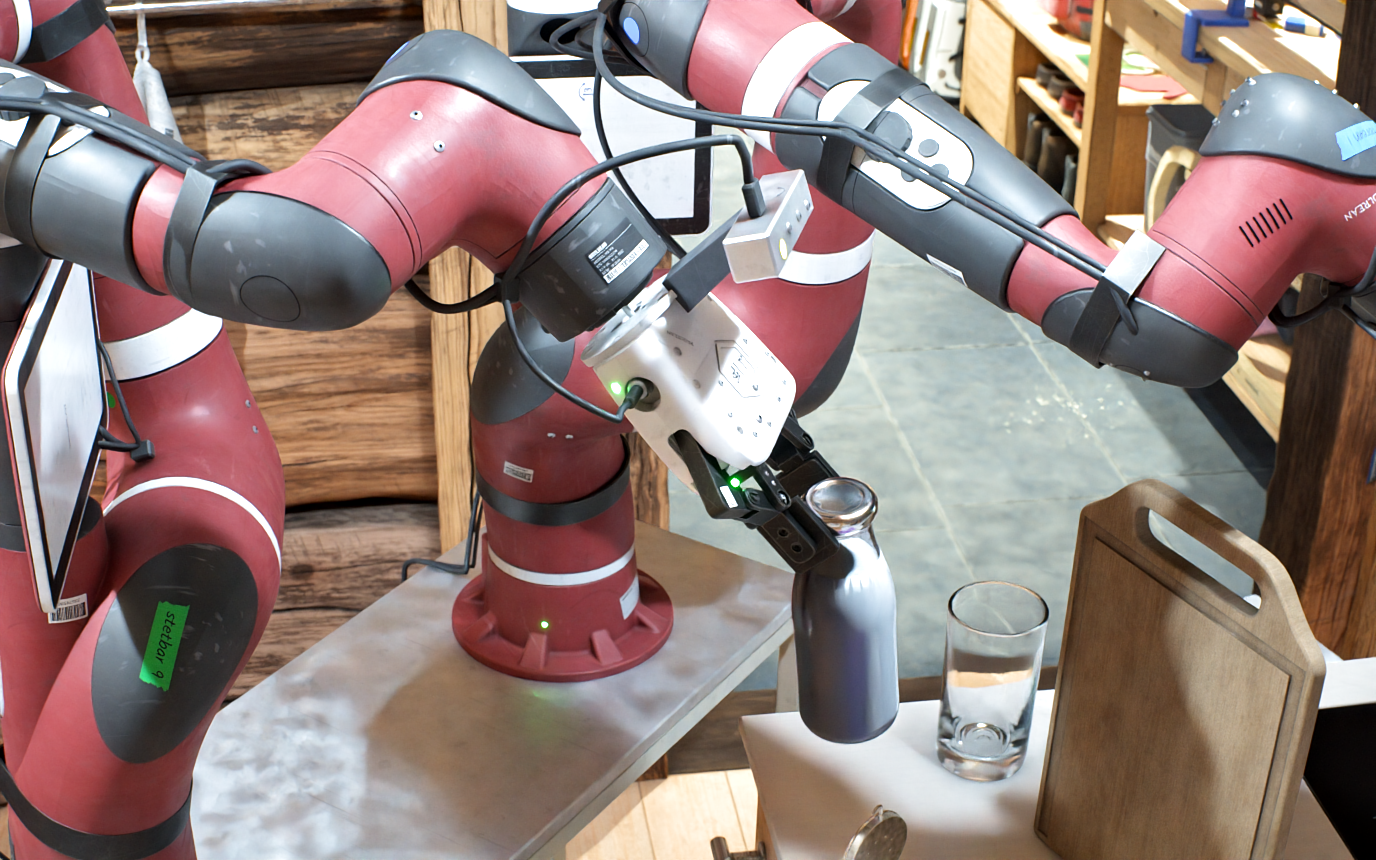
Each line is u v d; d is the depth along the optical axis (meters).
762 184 1.057
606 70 1.188
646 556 1.949
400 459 2.638
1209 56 3.589
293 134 2.440
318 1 2.272
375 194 0.960
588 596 1.759
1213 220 1.073
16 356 1.054
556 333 1.065
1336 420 2.840
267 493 1.344
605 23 1.286
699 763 2.965
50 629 1.211
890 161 1.132
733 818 2.856
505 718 1.703
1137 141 4.520
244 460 1.347
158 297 1.316
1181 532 3.621
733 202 5.047
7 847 2.717
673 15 1.231
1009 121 5.270
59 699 1.225
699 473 1.056
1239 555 1.164
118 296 1.303
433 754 1.653
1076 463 3.850
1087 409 4.060
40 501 1.089
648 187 1.623
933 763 1.502
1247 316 1.081
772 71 1.197
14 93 1.005
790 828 1.429
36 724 1.241
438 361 2.514
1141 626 1.263
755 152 1.506
